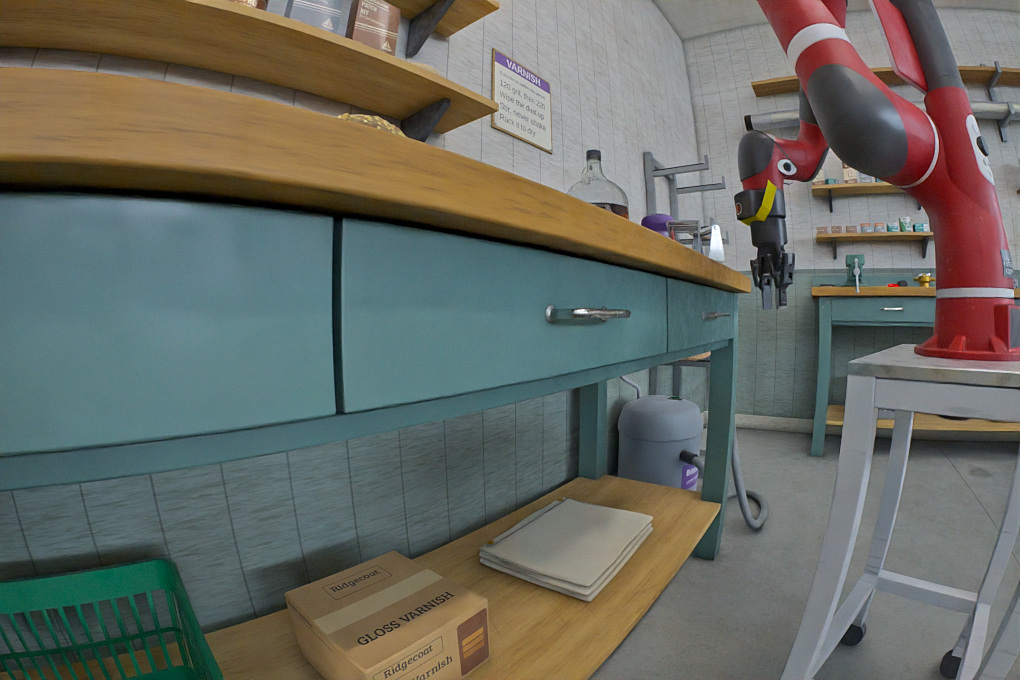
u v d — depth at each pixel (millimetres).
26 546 316
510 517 1146
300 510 745
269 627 586
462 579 830
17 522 312
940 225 416
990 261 336
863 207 2105
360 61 643
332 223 250
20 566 296
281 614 632
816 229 2325
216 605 580
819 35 411
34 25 242
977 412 276
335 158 213
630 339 575
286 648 542
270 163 184
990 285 337
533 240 391
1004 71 1127
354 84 722
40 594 254
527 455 1303
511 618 697
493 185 311
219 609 583
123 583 363
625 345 563
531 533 962
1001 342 321
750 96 2507
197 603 551
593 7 1654
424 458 996
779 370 2527
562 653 594
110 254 147
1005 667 160
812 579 936
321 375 247
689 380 2551
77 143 107
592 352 495
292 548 723
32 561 318
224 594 597
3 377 101
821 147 689
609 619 680
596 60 1649
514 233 356
